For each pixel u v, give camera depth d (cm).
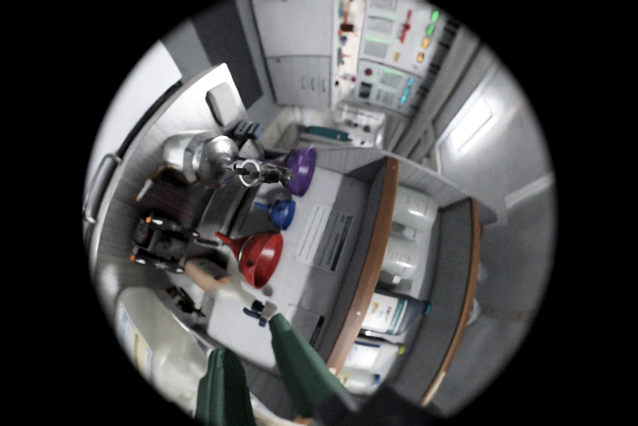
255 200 47.0
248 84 103.9
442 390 18.9
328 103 140.7
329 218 44.4
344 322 22.2
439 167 79.7
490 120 32.6
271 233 31.7
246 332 33.8
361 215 44.7
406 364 27.3
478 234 25.8
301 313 36.1
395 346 24.5
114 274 8.6
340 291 37.4
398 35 61.5
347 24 58.7
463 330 18.7
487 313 22.8
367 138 557.7
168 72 11.3
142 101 9.8
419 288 37.0
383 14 46.3
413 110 144.1
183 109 16.5
